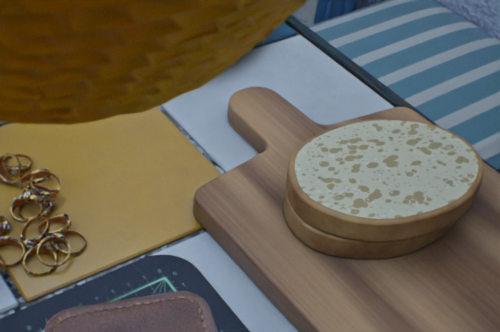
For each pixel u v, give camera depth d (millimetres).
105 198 510
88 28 65
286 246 467
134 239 485
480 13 1342
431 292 449
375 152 488
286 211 478
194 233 498
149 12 64
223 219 479
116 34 67
